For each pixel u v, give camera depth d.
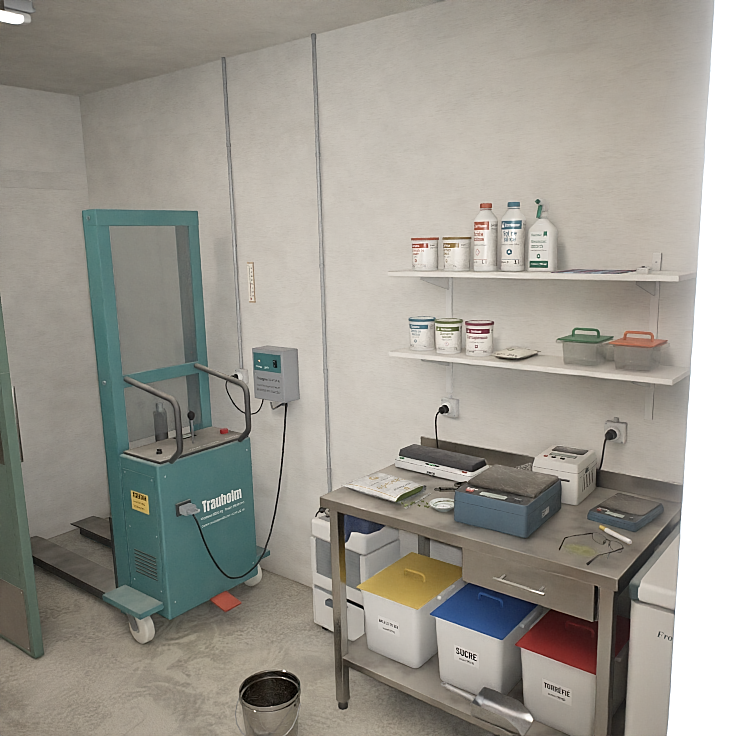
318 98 3.178
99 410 4.637
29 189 4.138
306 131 3.252
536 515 2.248
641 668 1.993
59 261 4.323
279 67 3.290
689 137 2.273
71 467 4.521
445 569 2.845
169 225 3.350
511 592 2.187
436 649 2.725
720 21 0.054
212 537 3.366
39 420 4.324
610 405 2.579
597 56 2.407
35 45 3.195
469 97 2.723
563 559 2.060
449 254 2.686
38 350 4.275
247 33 3.087
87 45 3.215
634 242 2.432
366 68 2.993
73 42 3.162
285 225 3.430
